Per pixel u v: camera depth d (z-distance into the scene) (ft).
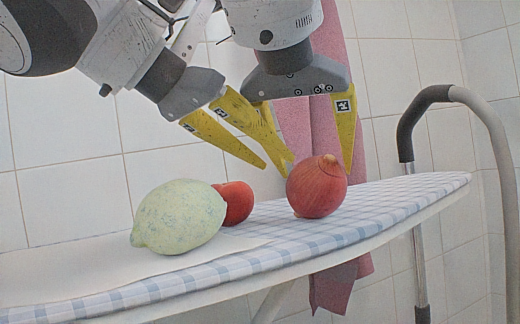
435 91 3.086
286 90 1.480
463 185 2.141
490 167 4.149
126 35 1.294
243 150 1.715
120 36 1.287
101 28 1.263
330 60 1.455
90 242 1.976
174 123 2.871
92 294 1.101
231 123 1.486
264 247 1.402
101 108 2.665
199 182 1.481
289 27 1.246
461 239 4.058
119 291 1.114
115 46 1.288
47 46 0.893
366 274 3.176
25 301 1.080
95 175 2.625
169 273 1.243
